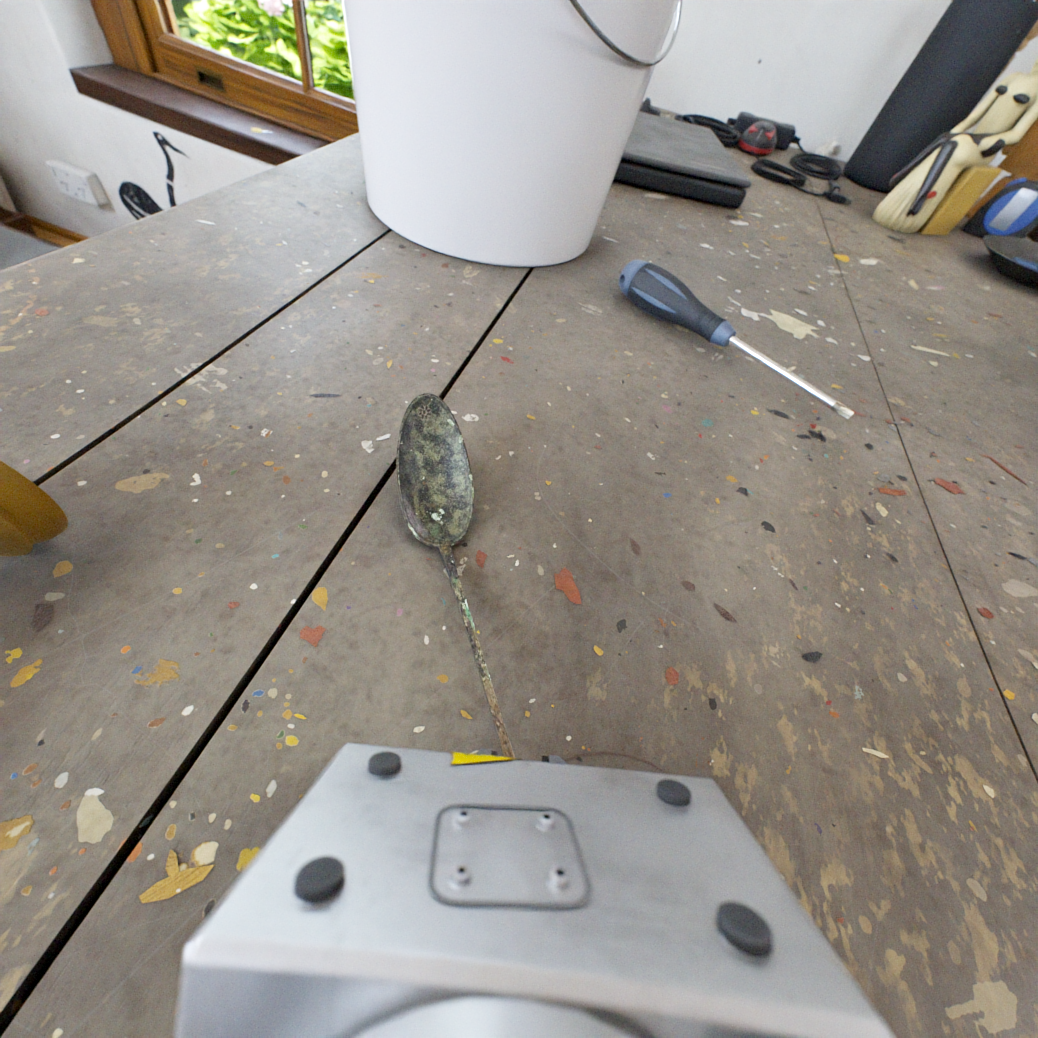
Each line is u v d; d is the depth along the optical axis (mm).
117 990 124
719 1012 52
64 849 137
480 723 177
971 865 179
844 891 166
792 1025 52
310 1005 53
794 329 434
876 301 513
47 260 297
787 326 435
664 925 60
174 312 290
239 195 398
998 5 662
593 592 221
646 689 197
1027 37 747
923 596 258
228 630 181
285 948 54
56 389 237
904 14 826
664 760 181
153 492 211
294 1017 53
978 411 398
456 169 348
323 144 1304
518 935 57
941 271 611
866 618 241
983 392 421
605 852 72
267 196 407
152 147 1343
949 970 159
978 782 199
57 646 168
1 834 137
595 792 88
